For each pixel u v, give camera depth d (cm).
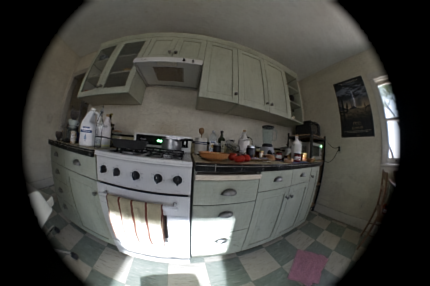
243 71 95.2
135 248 40.1
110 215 35.3
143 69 75.3
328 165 104.9
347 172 68.2
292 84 125.3
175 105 112.6
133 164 47.5
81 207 34.5
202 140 101.5
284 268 34.8
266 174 64.7
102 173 42.3
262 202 65.2
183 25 85.5
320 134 115.7
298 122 112.0
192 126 116.3
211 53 88.2
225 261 56.5
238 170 56.5
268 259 51.1
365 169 37.6
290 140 149.2
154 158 49.4
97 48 71.9
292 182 71.4
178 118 113.2
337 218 59.0
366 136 39.9
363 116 42.4
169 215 49.2
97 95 63.9
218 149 101.0
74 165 35.5
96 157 42.7
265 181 64.6
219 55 90.0
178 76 93.1
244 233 61.4
